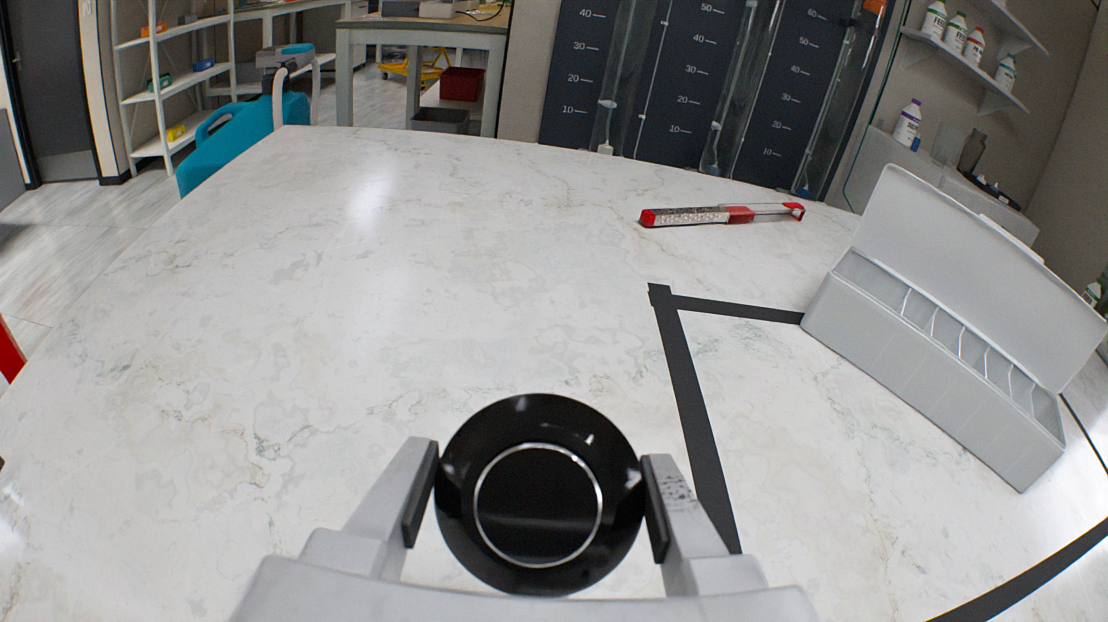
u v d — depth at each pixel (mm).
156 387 243
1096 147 1038
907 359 359
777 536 253
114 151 1731
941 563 236
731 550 243
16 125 1344
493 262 431
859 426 340
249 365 282
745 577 70
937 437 341
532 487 88
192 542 177
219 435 234
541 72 1275
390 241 431
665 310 418
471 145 666
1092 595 182
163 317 293
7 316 937
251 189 474
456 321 359
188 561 168
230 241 388
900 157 1183
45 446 168
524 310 384
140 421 219
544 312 387
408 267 403
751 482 284
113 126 1661
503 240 464
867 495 284
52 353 223
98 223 1545
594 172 653
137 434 211
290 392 274
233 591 167
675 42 1184
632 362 358
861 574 232
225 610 157
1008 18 863
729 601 54
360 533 75
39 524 130
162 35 1534
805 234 634
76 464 174
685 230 557
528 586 92
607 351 363
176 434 223
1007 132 1316
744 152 1411
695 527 86
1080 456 339
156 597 144
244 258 372
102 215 1603
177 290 320
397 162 581
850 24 1003
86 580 127
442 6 1338
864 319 381
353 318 340
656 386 342
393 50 4860
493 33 1295
